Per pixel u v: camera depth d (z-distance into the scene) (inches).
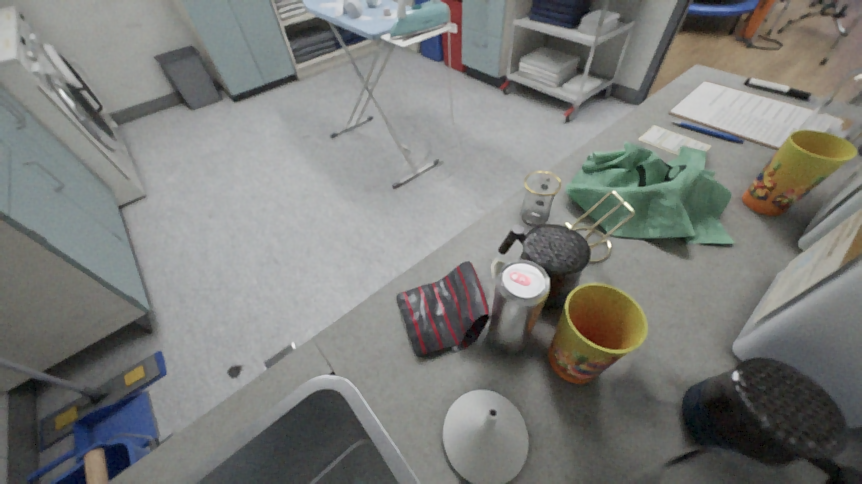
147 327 58.82
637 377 16.70
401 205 77.08
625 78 97.71
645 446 14.83
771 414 11.88
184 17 100.93
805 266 15.67
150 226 77.41
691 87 34.70
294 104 111.76
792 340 14.26
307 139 97.43
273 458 18.19
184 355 56.42
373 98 78.51
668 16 82.69
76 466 37.39
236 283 65.47
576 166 27.56
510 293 13.83
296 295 62.87
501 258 21.94
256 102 114.27
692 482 13.92
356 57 132.94
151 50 104.83
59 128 67.42
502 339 16.57
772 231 22.08
